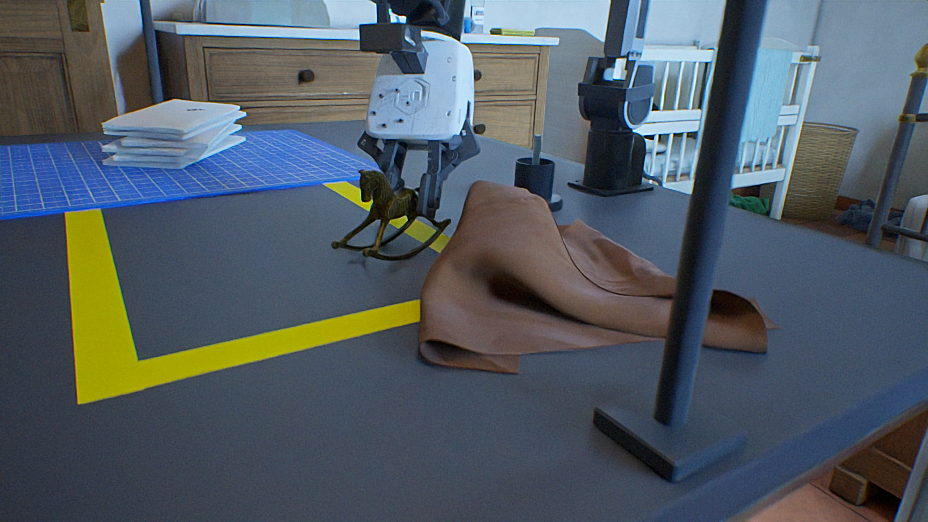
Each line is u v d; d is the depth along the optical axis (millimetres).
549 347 442
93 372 390
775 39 2952
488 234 529
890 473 1329
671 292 503
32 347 416
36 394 366
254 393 376
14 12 1720
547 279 489
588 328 473
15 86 1778
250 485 302
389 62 618
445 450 332
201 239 632
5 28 1722
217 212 721
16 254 573
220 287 521
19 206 701
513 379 403
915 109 1680
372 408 366
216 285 525
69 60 1818
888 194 1766
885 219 1792
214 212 721
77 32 1806
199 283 527
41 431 334
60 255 575
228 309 483
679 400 334
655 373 417
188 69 1644
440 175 610
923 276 614
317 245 629
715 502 324
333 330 456
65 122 1871
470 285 512
